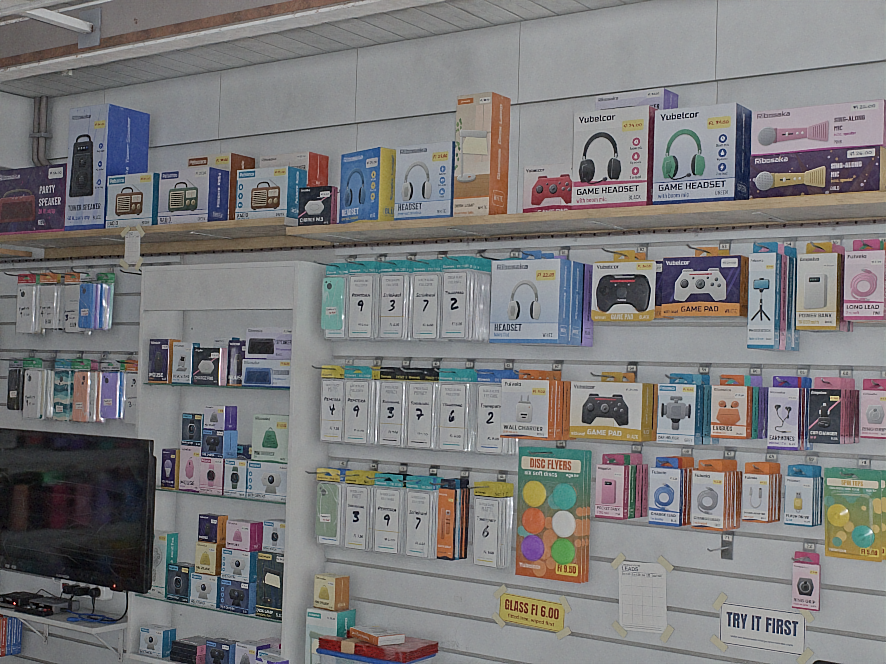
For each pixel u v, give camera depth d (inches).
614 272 122.73
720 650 118.85
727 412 113.01
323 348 147.05
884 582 110.43
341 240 145.80
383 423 140.12
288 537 142.45
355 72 148.26
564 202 126.05
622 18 128.09
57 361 171.51
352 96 148.35
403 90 143.99
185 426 154.31
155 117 168.04
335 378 146.14
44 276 174.65
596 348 127.97
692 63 123.39
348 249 147.52
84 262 174.98
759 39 119.51
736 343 119.35
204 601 150.54
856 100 114.38
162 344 157.18
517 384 125.81
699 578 120.40
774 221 117.45
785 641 115.24
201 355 152.97
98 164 161.48
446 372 133.12
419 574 140.02
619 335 126.53
